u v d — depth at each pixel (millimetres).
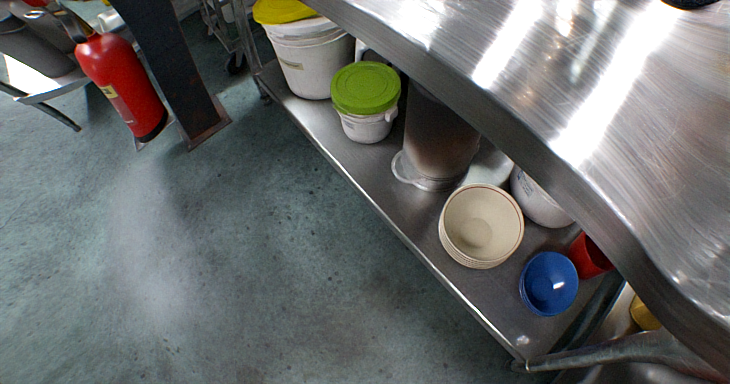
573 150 224
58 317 744
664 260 179
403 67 317
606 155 223
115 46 622
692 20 379
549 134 230
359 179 834
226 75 1257
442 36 282
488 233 712
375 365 763
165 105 993
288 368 749
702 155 230
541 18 314
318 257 900
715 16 385
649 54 315
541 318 666
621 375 574
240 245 910
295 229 938
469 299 694
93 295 780
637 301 638
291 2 733
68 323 735
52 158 1065
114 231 902
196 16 1562
